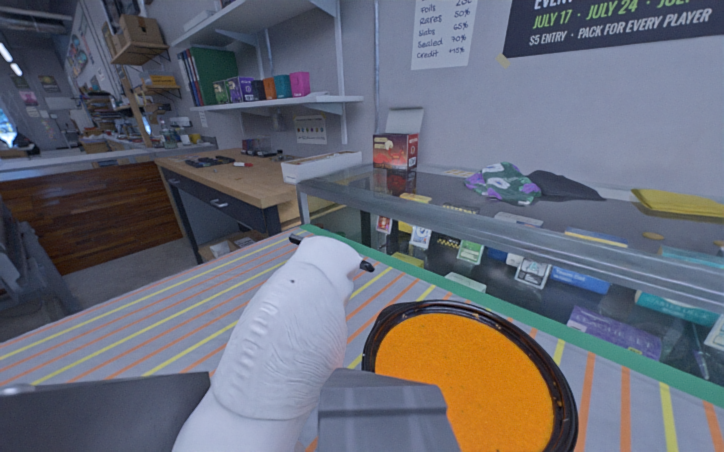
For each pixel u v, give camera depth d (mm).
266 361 103
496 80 814
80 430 68
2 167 1698
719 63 542
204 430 103
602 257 401
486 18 778
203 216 2547
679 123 603
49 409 61
